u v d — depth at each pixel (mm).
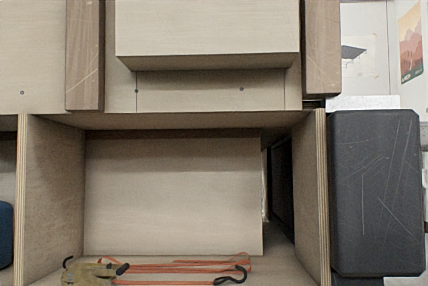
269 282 782
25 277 766
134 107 789
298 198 963
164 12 695
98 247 1061
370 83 4261
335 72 733
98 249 1061
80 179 1044
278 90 777
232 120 910
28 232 780
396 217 693
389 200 695
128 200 1066
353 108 750
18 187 771
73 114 805
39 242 823
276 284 768
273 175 1737
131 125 988
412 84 3892
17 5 817
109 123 948
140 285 769
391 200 695
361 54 4287
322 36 739
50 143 877
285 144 1327
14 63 808
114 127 1028
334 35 738
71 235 984
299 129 934
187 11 693
